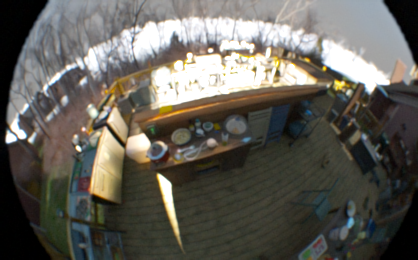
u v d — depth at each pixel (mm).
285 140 2482
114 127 1946
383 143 1275
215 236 1318
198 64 2985
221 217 1528
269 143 2444
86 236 399
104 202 1184
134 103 3134
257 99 1590
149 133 1385
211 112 1496
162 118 1303
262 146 2291
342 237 384
